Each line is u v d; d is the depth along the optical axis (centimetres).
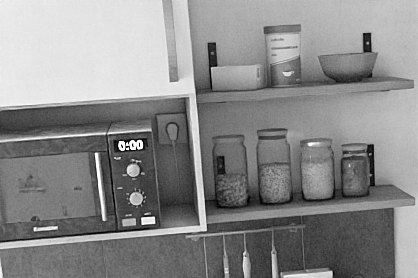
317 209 234.1
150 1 201.8
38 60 202.0
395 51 248.1
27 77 202.7
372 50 247.1
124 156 209.2
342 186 243.9
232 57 242.3
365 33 245.0
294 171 253.7
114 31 202.6
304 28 242.8
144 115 243.4
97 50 203.2
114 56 204.1
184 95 210.9
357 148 237.8
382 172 257.5
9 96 203.3
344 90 226.2
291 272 259.5
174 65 204.3
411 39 247.8
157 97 210.2
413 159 257.7
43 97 204.4
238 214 231.4
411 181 259.5
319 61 233.9
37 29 200.1
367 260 263.5
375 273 265.0
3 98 203.3
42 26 200.1
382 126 253.6
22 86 203.1
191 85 208.4
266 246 257.8
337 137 252.7
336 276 263.5
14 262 248.8
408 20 246.2
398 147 256.1
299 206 234.7
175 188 250.3
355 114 251.6
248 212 231.7
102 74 204.8
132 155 209.4
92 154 208.0
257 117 247.9
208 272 257.6
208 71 242.5
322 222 258.2
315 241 259.5
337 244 260.8
